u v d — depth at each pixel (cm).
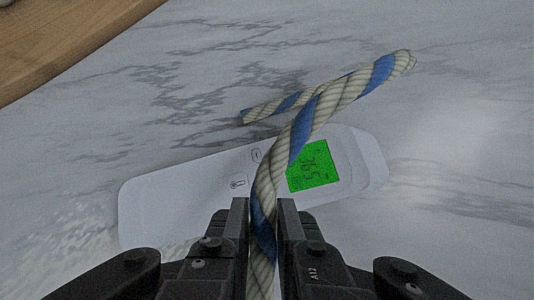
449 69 23.4
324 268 7.0
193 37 25.2
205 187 17.4
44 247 19.3
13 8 24.3
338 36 24.8
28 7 24.3
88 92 23.3
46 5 24.4
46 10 24.2
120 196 18.3
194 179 17.7
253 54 24.4
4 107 23.0
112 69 24.1
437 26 24.9
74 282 6.7
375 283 7.1
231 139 21.6
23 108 22.9
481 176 20.3
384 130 21.6
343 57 24.0
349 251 18.6
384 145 21.1
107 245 19.1
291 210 10.6
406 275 6.8
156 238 17.0
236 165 17.5
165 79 23.6
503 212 19.5
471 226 19.2
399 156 20.8
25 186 20.7
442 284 6.9
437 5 25.7
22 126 22.4
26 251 19.3
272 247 11.1
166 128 22.0
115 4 24.4
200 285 5.6
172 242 16.7
